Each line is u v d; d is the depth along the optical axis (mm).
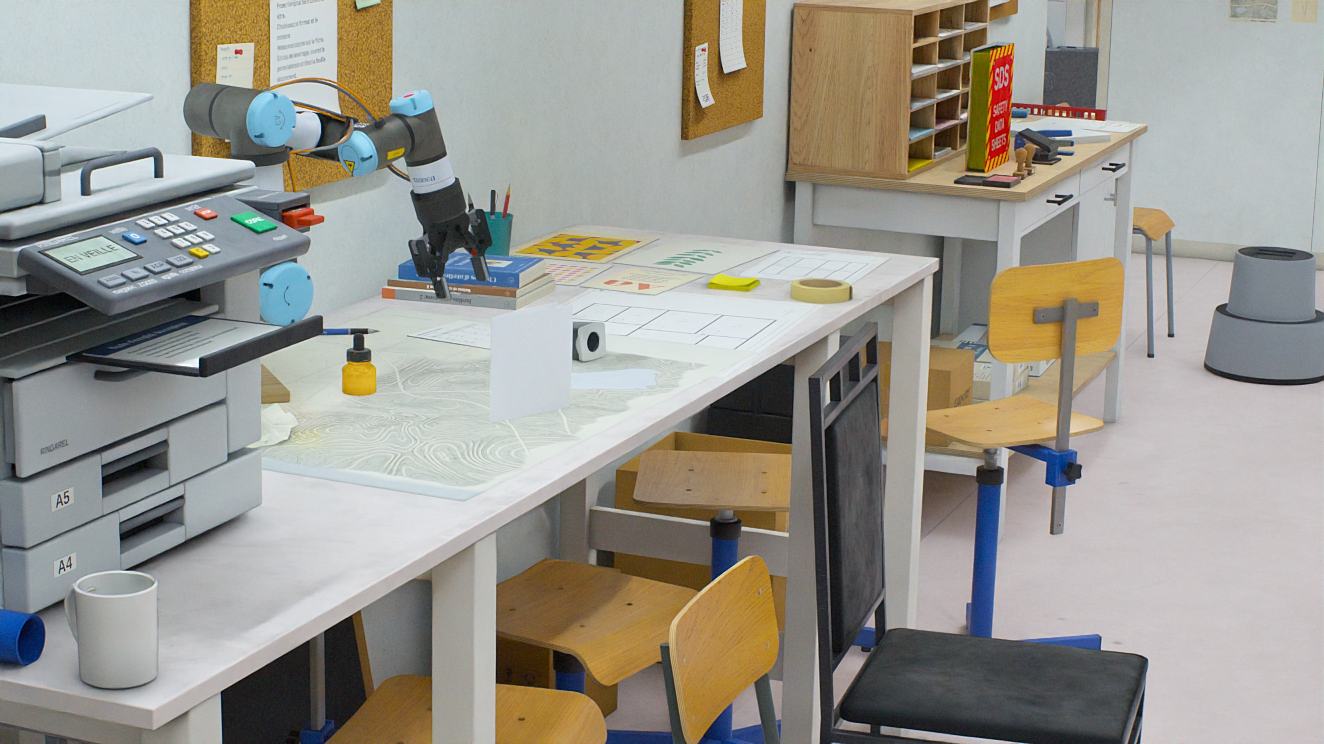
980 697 3783
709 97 5592
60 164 2562
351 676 4217
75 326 2694
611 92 5162
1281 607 5750
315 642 3553
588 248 4754
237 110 3358
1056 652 4005
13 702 2520
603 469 5340
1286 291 7990
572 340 3809
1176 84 10109
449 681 3029
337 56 4047
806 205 6209
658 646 4037
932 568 6008
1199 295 9443
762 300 4311
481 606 3010
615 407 3539
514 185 4776
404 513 3000
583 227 4993
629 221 5327
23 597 2540
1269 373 7986
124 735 2470
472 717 3027
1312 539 6295
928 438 6283
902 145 6089
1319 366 8032
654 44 5351
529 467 3216
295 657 4060
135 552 2717
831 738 3770
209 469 2852
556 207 4968
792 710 4338
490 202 4544
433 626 3022
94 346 2609
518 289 4198
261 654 2519
